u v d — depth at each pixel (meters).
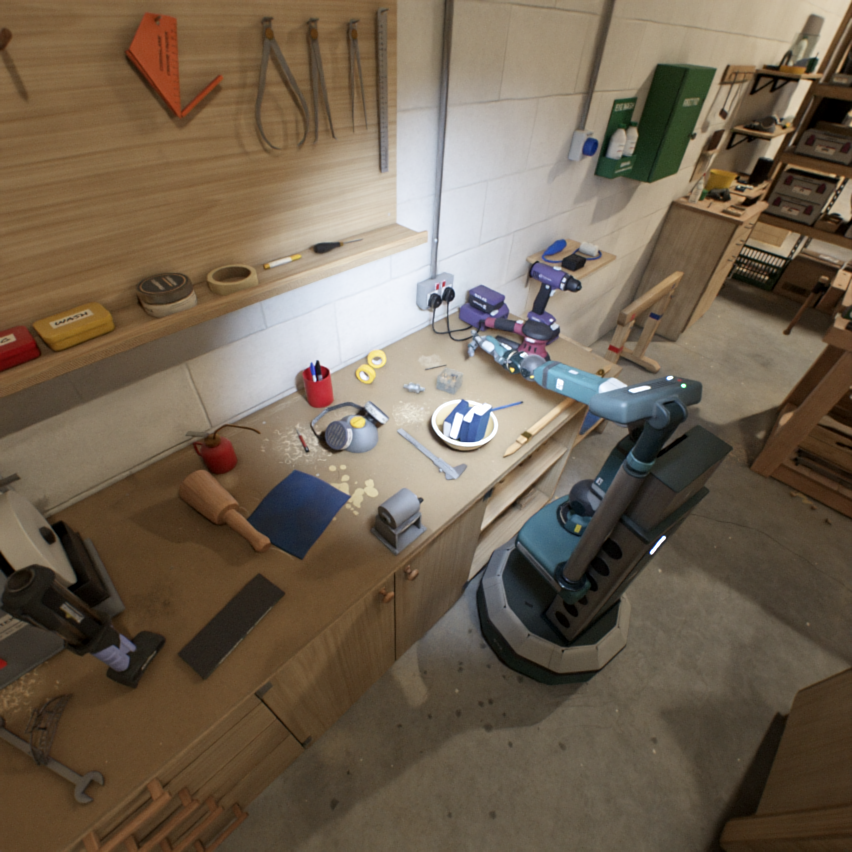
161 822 0.868
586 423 2.254
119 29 0.644
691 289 3.050
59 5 0.585
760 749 1.444
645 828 1.289
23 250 0.704
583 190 1.957
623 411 0.744
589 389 1.070
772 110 3.475
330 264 1.015
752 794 1.353
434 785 1.351
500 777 1.372
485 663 1.621
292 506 1.039
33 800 0.629
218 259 0.949
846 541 2.068
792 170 3.588
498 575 1.607
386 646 1.344
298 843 1.236
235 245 0.960
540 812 1.311
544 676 1.485
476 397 1.360
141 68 0.674
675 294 3.143
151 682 0.757
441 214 1.395
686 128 2.051
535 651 1.450
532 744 1.441
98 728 0.703
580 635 1.452
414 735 1.446
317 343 1.310
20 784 0.642
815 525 2.131
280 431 1.218
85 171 0.708
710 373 3.032
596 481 1.165
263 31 0.764
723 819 1.306
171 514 1.009
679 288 3.104
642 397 0.754
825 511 2.197
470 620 1.734
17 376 0.686
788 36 2.838
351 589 0.901
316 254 1.078
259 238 0.991
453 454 1.184
